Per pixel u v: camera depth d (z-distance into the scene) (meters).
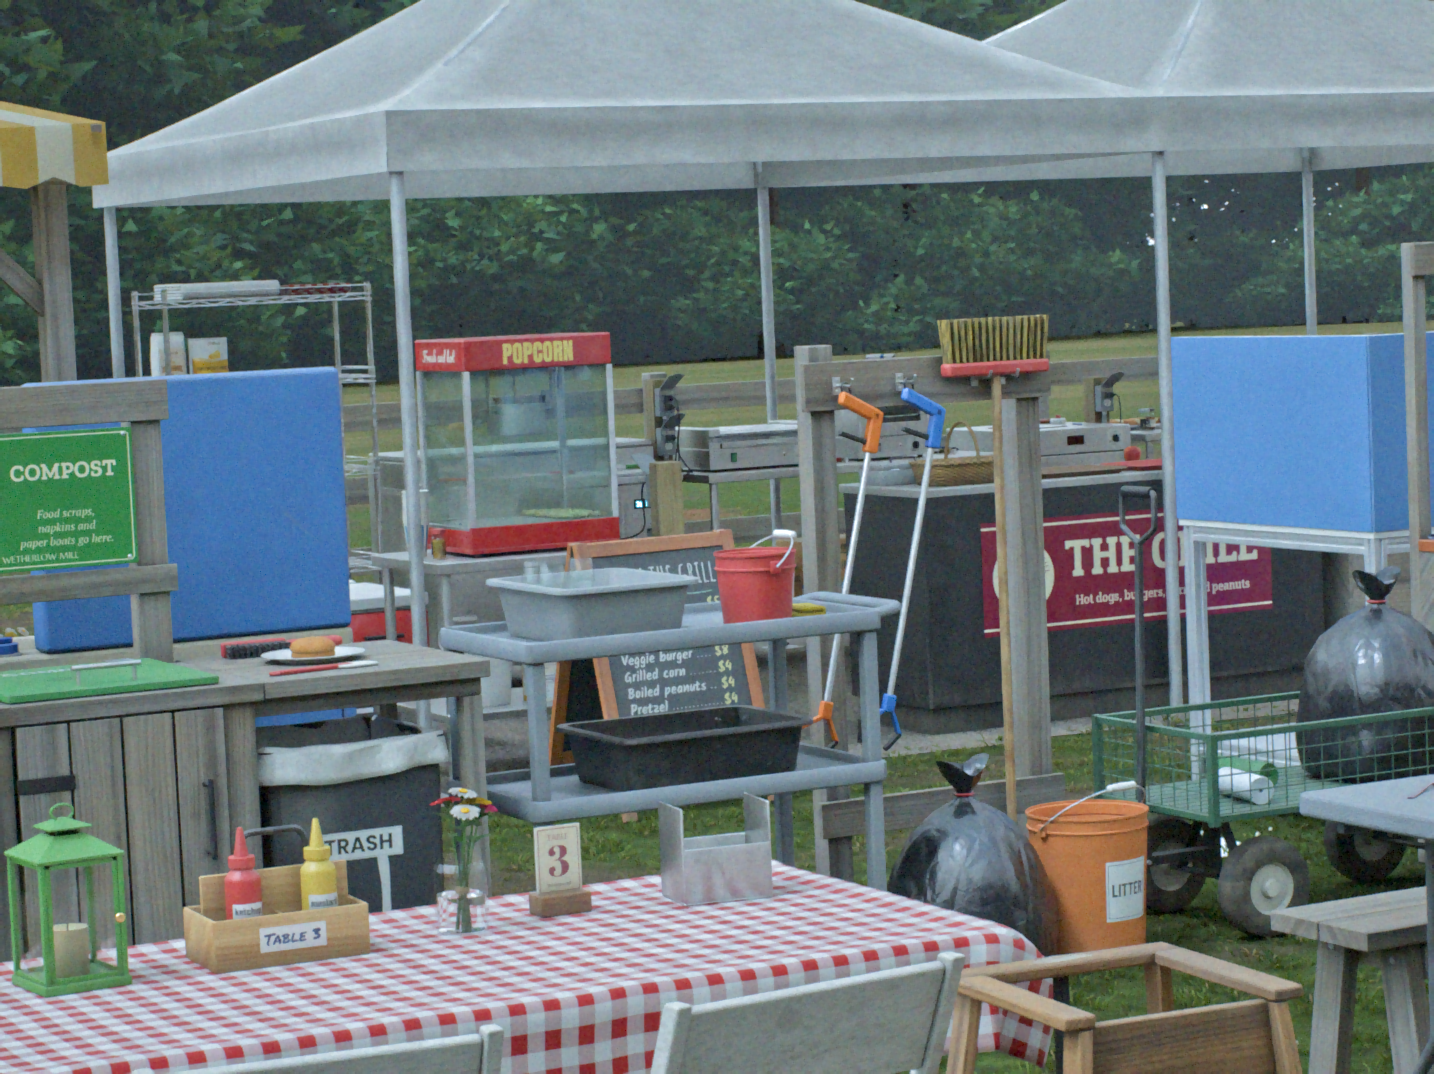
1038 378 8.701
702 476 14.638
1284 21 13.835
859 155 12.051
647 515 14.427
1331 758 8.813
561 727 7.896
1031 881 8.056
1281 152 16.823
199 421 8.227
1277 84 13.071
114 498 7.494
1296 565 13.166
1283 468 9.999
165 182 13.225
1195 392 10.354
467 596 14.013
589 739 7.817
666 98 11.837
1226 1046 4.579
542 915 5.199
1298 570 13.172
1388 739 8.723
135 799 7.020
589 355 11.798
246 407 8.281
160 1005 4.682
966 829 8.012
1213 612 12.994
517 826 10.760
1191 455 10.396
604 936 5.036
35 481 7.410
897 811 8.567
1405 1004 6.354
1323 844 9.797
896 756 11.971
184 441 8.212
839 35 12.755
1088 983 8.078
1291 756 10.095
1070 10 14.844
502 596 7.840
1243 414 10.150
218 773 7.101
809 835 10.374
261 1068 4.075
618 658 10.860
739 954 4.858
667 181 15.263
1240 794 8.568
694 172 15.323
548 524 11.757
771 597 7.778
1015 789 8.670
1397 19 14.144
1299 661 13.195
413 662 7.384
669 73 12.143
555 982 4.720
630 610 7.607
